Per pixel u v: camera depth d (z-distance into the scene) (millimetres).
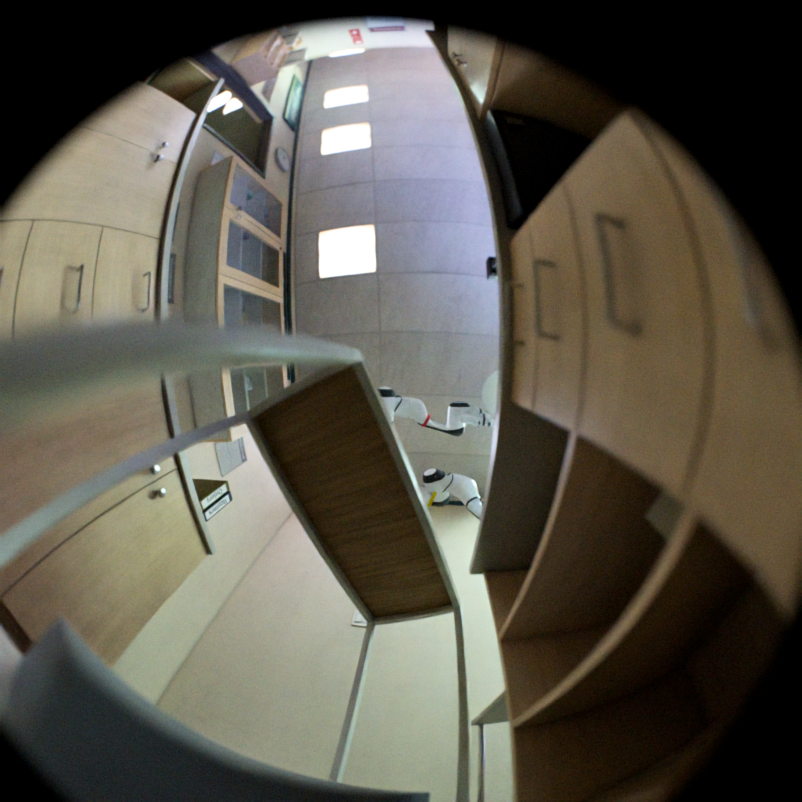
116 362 69
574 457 324
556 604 444
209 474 1394
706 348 60
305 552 2010
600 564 387
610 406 207
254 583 1662
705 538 96
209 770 64
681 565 111
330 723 811
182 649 1006
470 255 1797
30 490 236
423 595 855
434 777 533
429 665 1096
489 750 604
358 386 616
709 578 107
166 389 669
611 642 167
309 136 1240
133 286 435
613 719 207
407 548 781
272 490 2181
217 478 1469
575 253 194
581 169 86
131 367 80
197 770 59
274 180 1270
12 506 178
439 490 1302
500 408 563
